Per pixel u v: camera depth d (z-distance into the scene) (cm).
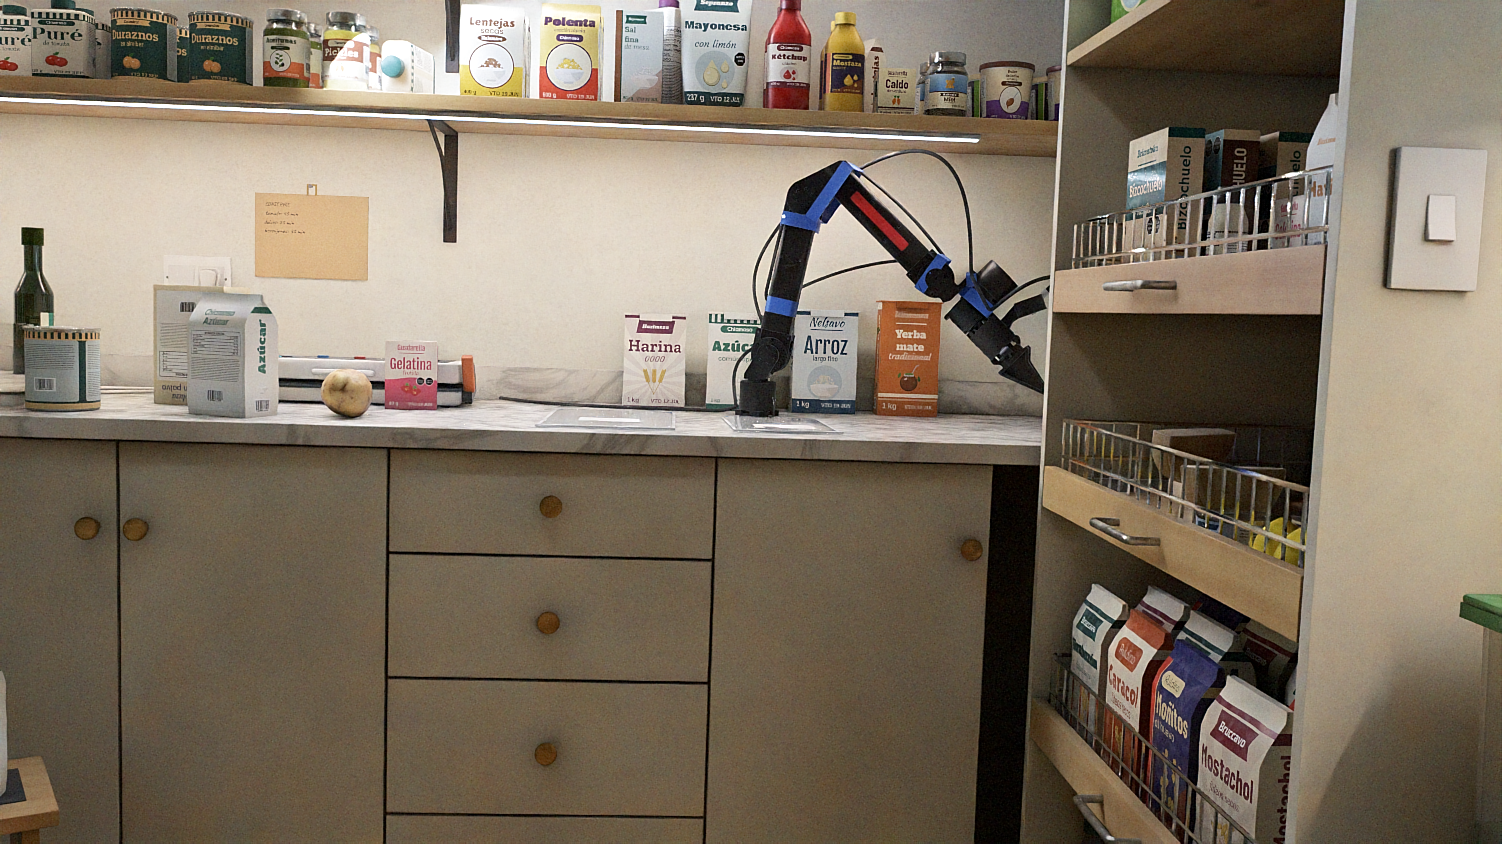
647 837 190.3
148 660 184.1
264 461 182.5
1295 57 167.2
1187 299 132.8
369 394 191.0
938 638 190.1
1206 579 126.1
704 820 192.7
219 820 186.6
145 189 232.5
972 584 189.6
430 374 208.8
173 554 182.9
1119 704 160.9
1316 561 104.9
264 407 188.6
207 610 183.9
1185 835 134.5
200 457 181.9
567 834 189.6
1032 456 186.4
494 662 186.8
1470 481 105.0
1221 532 128.3
